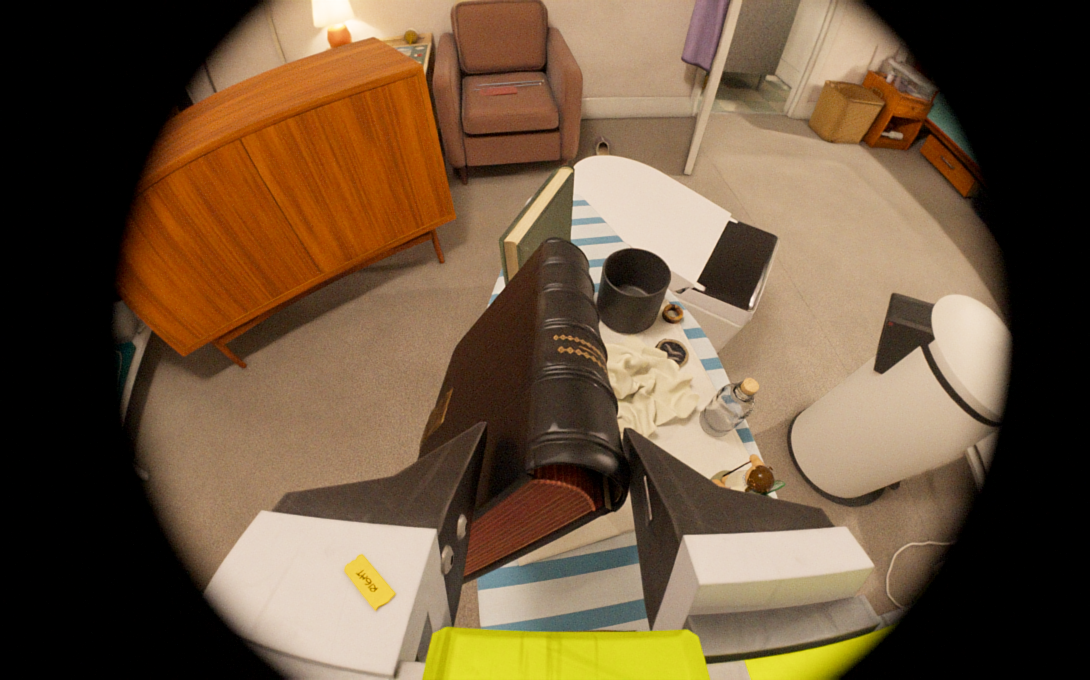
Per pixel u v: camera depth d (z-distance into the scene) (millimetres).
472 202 2018
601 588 355
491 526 130
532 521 128
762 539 73
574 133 1888
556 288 185
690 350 511
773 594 67
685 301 1160
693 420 455
